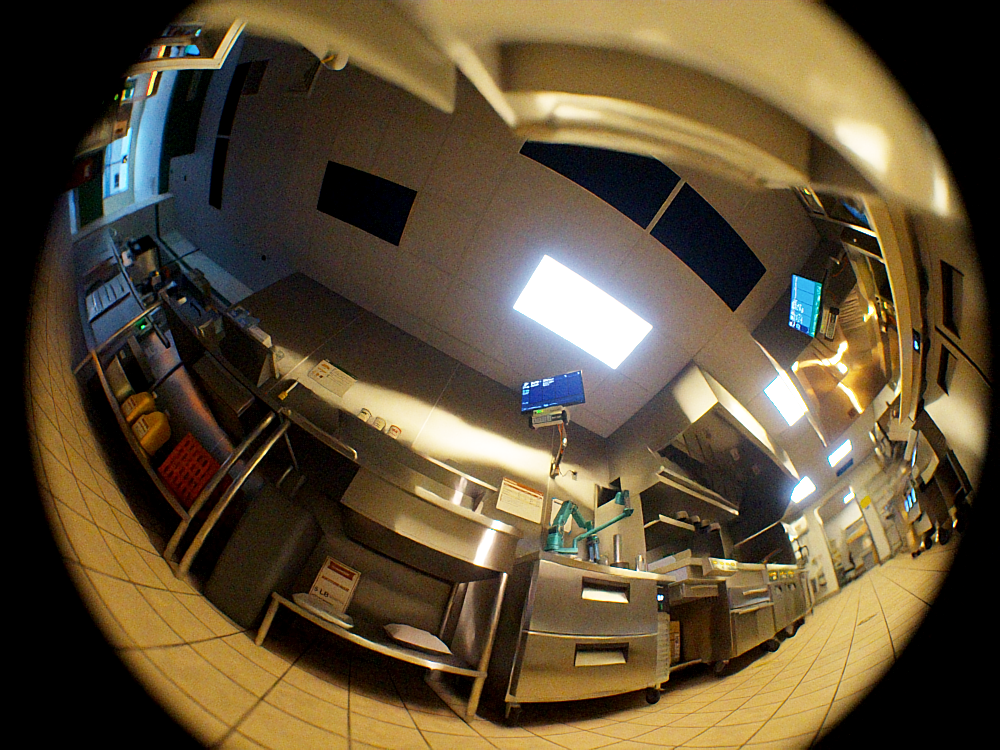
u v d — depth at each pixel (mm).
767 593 1090
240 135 1503
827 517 3960
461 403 2524
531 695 479
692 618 1123
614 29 64
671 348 2376
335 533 1241
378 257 2397
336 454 968
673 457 2878
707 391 1993
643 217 1786
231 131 1428
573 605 824
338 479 1137
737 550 2738
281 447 1176
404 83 169
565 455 2675
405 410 2162
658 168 1527
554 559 963
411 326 2798
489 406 2672
